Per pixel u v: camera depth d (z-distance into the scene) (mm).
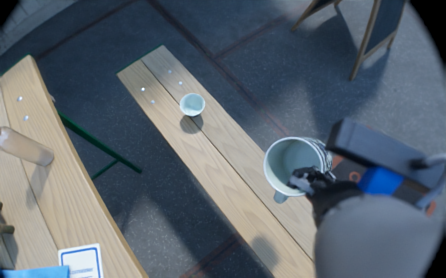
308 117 1314
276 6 1648
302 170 287
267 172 390
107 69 1483
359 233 126
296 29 1558
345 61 1452
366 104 1336
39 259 383
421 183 172
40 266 378
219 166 745
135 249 1095
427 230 88
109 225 404
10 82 533
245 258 1069
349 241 127
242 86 1400
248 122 1314
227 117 806
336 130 194
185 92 847
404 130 1269
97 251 387
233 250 1083
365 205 150
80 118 1360
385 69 1428
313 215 235
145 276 386
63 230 402
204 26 1587
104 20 1659
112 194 1193
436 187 157
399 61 1454
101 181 1219
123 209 1165
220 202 706
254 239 666
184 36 1558
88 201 420
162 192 1190
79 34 1621
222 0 1684
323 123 1298
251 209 696
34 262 381
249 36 1541
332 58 1462
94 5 1737
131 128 1324
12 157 457
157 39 1558
